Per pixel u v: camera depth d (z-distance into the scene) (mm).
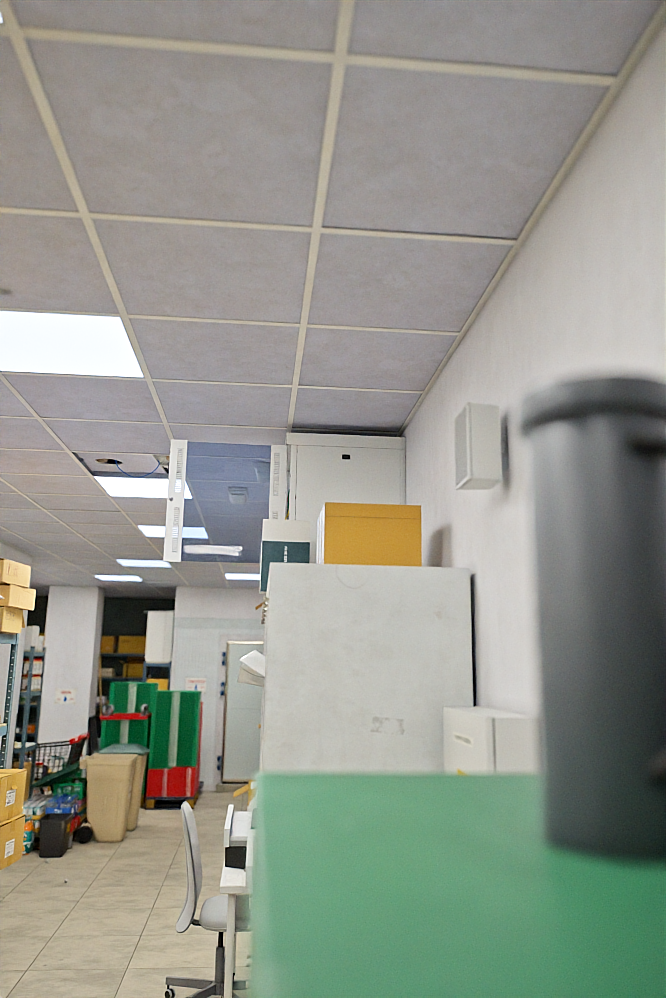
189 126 1666
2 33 1423
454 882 508
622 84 1522
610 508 625
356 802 794
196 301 2478
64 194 1918
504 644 2140
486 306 2435
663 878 525
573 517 636
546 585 649
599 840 579
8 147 1745
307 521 3481
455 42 1431
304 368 3027
